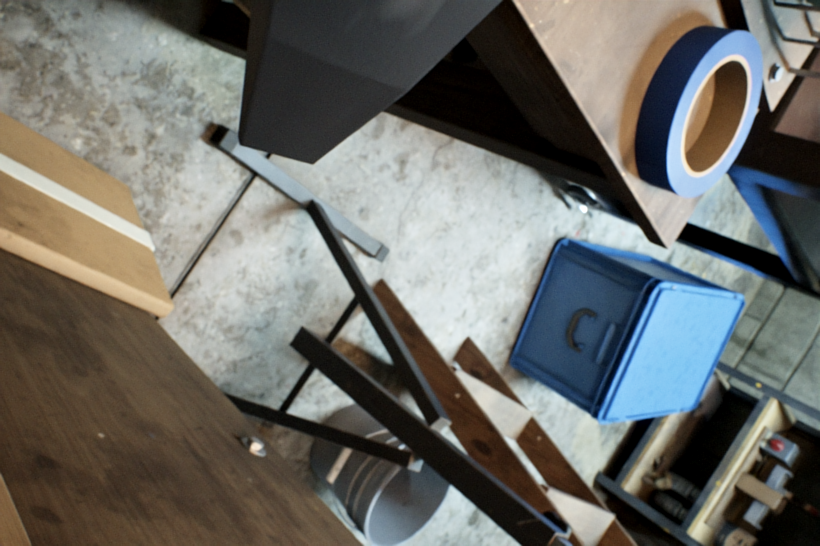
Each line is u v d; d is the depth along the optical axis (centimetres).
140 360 65.8
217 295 125.3
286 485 58.3
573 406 234.9
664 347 184.7
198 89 108.2
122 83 100.6
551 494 116.6
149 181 108.9
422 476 161.9
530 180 171.3
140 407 54.5
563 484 149.5
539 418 222.5
